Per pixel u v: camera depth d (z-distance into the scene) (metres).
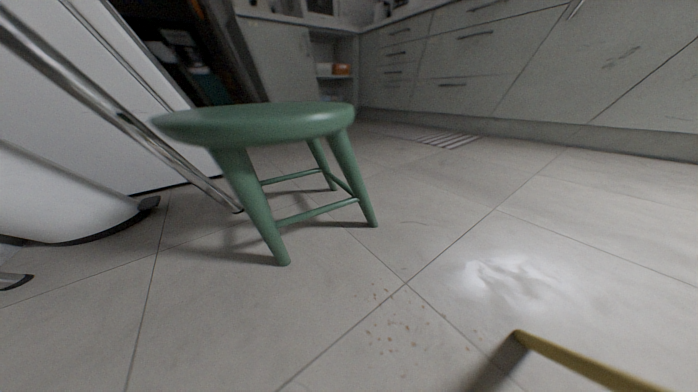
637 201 0.489
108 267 0.355
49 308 0.289
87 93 0.215
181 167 0.331
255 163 0.838
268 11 1.062
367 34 1.346
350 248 0.378
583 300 0.275
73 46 0.329
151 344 0.243
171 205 0.545
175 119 0.139
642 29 0.591
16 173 0.307
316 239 0.403
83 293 0.310
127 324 0.266
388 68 1.380
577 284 0.297
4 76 0.314
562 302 0.273
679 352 0.220
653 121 0.673
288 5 1.182
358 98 1.838
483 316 0.260
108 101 0.230
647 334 0.236
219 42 1.377
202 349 0.237
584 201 0.497
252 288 0.308
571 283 0.298
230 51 1.319
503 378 0.205
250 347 0.237
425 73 1.194
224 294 0.300
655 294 0.279
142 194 0.611
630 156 0.769
